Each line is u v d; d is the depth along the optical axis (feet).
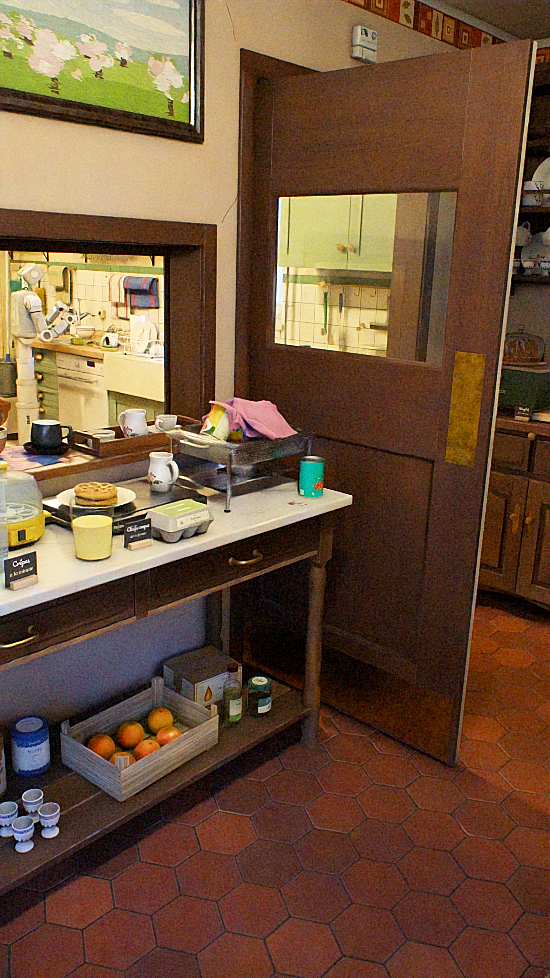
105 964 5.868
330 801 7.727
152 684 8.043
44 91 6.590
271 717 8.200
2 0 6.188
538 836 7.354
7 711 7.636
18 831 6.165
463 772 8.243
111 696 8.581
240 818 7.447
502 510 11.643
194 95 7.646
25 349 17.732
